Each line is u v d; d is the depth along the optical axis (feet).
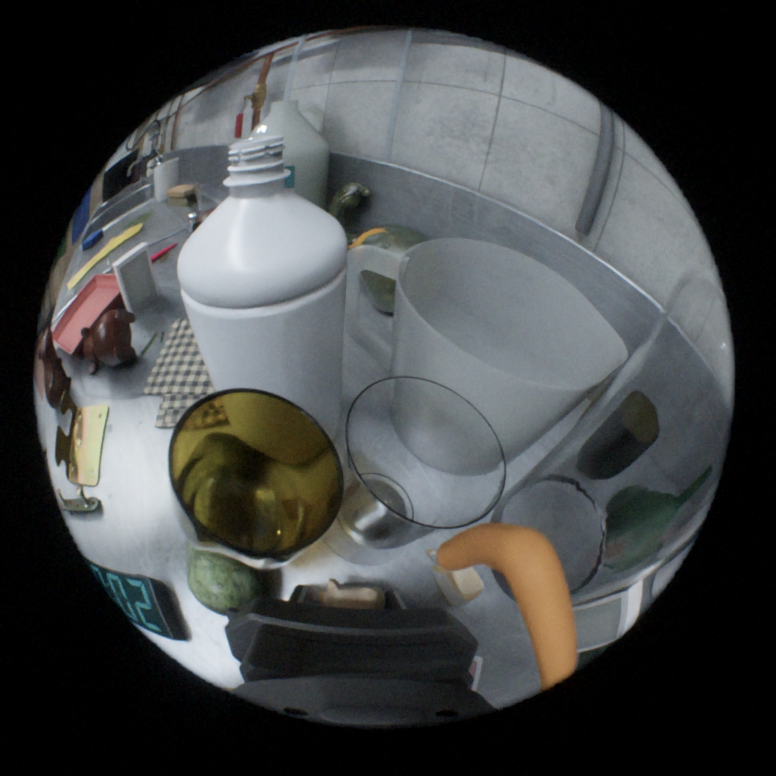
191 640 0.394
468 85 0.715
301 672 0.197
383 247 1.040
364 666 0.237
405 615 0.380
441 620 0.361
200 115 2.013
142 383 0.882
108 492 0.597
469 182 1.022
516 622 0.555
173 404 0.841
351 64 0.886
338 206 1.363
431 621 0.359
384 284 1.072
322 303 0.468
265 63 0.930
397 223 1.340
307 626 0.317
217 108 1.749
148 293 1.140
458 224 1.136
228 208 0.372
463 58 0.599
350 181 1.372
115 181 3.370
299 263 0.398
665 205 0.484
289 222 0.396
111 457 0.675
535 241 0.953
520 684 0.381
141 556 0.516
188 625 0.429
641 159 0.439
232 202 0.372
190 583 0.419
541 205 0.882
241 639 0.289
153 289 1.160
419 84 0.828
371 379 1.032
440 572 0.564
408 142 1.072
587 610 0.447
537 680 0.373
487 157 0.904
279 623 0.311
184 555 0.570
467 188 1.022
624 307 0.817
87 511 0.486
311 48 0.842
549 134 0.676
